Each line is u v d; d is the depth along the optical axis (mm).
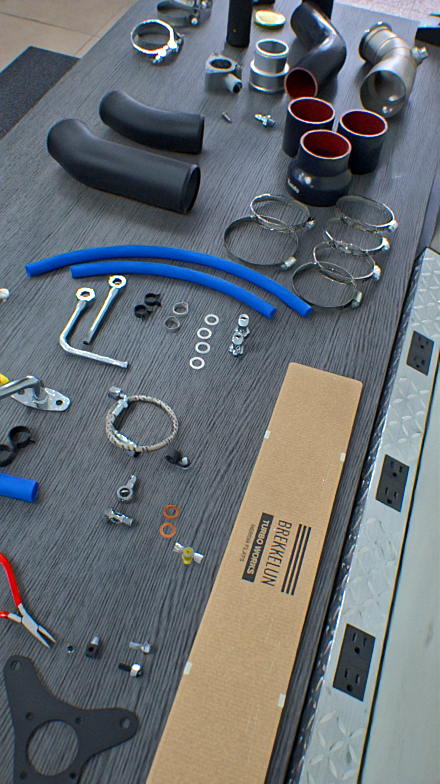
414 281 1098
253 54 1518
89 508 824
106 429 876
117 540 802
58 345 972
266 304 1030
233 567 784
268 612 756
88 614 748
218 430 907
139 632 741
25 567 774
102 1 3332
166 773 654
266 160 1282
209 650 726
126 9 3302
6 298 1005
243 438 903
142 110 1232
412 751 526
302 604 765
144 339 992
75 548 792
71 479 846
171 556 796
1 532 797
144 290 1052
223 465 875
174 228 1144
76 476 849
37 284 1041
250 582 775
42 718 679
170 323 1015
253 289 1072
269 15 1614
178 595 769
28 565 776
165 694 705
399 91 1455
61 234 1113
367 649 740
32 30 3108
